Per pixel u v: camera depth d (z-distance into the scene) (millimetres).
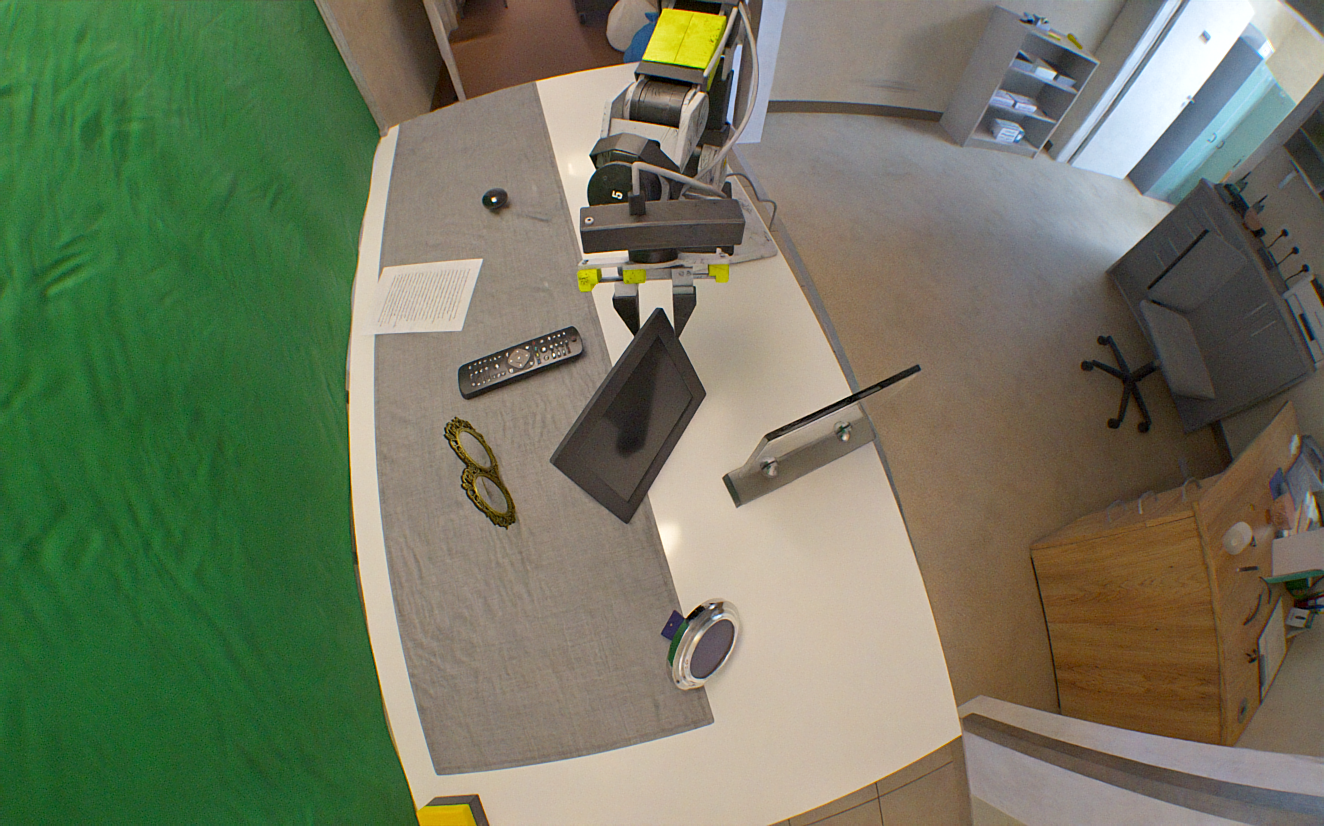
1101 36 1157
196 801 158
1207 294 918
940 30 1435
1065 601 1056
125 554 187
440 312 647
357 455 575
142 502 215
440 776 438
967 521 1301
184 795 151
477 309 646
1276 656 383
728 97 461
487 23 2605
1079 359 1509
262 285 422
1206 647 503
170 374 262
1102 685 857
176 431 265
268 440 401
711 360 612
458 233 702
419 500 553
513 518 523
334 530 500
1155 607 692
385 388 607
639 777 444
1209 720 436
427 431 584
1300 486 520
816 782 435
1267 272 683
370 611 505
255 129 378
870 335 1525
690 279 448
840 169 1835
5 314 84
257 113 378
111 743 113
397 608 507
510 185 739
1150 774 364
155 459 237
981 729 922
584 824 423
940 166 1895
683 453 570
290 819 237
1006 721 876
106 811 82
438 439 580
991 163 1951
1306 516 498
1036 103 1742
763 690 477
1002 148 1982
